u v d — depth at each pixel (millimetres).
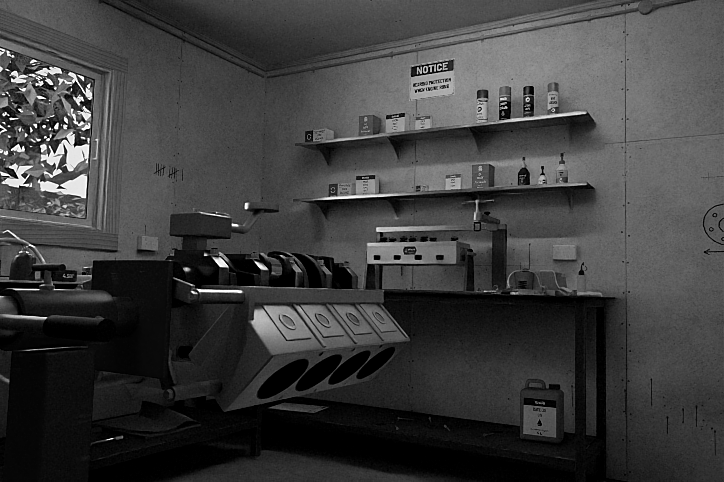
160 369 1072
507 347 3534
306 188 4312
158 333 1081
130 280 1127
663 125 3224
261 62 4500
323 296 1396
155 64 3703
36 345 953
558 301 2844
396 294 3252
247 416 3483
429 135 3787
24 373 968
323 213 4165
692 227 3121
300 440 3884
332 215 4189
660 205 3201
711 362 3035
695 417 3050
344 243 4125
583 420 2751
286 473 3183
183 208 3875
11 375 984
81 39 3284
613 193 3318
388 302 3929
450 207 3772
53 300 969
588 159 3396
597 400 3197
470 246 3690
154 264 1100
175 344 1256
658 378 3143
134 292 1119
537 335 3456
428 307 3792
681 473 3061
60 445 964
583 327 2781
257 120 4492
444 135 3777
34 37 3042
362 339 1403
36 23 3052
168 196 3773
